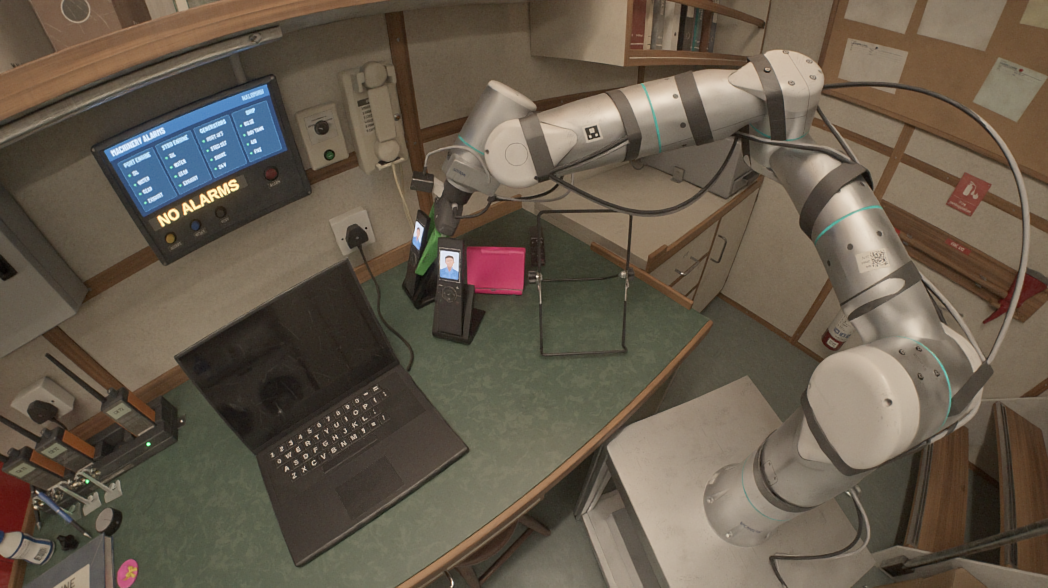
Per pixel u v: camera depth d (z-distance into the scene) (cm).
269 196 57.5
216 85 43.2
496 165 47.4
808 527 45.0
